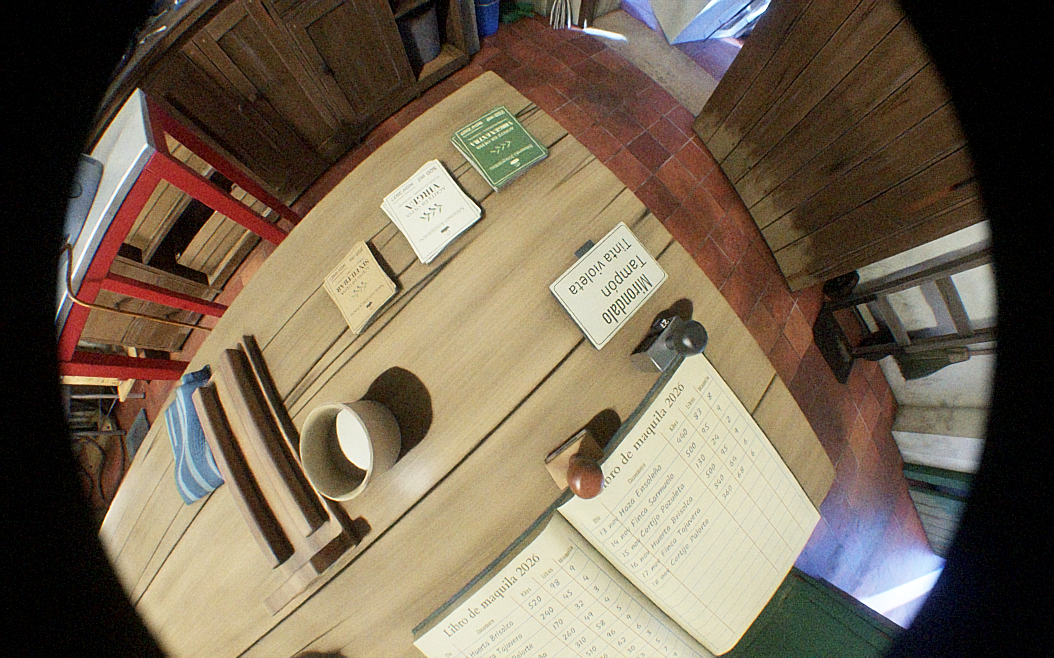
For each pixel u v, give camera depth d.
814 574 0.849
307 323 0.270
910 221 0.498
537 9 1.408
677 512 0.227
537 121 0.319
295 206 1.157
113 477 0.834
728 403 0.246
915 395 0.880
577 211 0.296
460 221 0.280
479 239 0.288
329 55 0.793
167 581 0.194
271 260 0.284
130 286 0.364
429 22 1.017
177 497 0.222
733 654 0.700
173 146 0.566
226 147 0.715
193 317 0.984
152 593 0.185
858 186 0.631
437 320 0.273
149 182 0.220
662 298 0.280
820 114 0.651
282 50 0.647
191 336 1.027
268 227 0.457
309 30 0.669
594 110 1.265
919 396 0.857
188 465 0.207
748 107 0.908
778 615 0.691
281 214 0.689
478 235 0.289
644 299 0.262
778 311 1.089
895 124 0.438
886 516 0.879
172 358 1.001
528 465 0.249
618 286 0.264
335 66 0.844
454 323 0.272
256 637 0.195
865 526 0.878
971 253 0.452
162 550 0.203
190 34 0.393
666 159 1.218
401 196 0.286
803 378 1.032
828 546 0.874
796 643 0.558
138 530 0.203
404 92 1.177
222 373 0.243
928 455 0.770
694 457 0.237
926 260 0.633
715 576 0.213
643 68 1.347
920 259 0.656
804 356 1.051
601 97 1.285
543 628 0.201
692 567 0.216
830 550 0.868
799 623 0.604
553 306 0.276
